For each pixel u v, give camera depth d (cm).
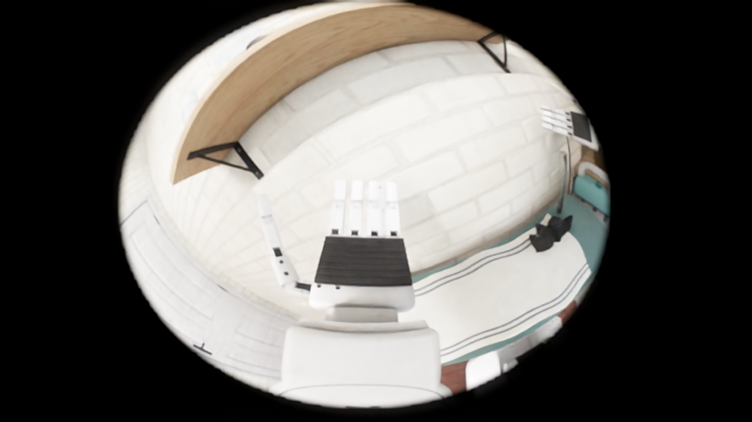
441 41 10.2
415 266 45.1
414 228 36.6
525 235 26.4
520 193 29.2
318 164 29.2
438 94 19.9
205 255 62.8
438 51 12.9
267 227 13.8
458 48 10.6
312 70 15.7
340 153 27.9
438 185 30.4
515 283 18.9
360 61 16.8
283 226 39.1
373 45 12.2
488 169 27.0
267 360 35.0
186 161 14.2
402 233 37.6
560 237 14.7
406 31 7.4
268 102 19.3
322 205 34.4
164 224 40.3
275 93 17.7
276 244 13.0
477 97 18.5
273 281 61.0
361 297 9.3
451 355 11.8
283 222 38.0
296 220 37.6
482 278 26.4
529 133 19.5
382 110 23.0
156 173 29.3
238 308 61.8
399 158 28.0
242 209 36.8
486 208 32.2
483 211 32.8
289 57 9.2
